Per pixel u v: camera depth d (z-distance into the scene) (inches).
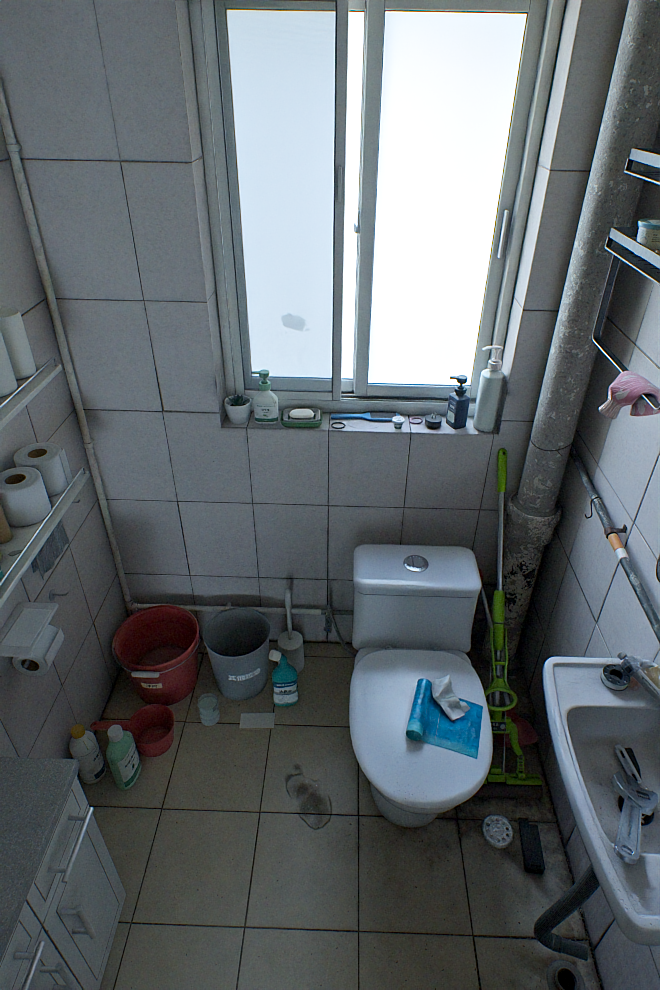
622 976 54.53
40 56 52.09
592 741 47.48
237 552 83.61
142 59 52.01
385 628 72.77
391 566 71.70
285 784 74.64
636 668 48.04
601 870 37.25
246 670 80.50
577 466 65.82
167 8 49.99
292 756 77.73
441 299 69.48
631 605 54.77
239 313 69.27
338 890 65.00
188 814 71.43
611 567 59.08
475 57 56.57
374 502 78.13
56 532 63.18
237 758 77.39
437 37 55.79
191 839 69.10
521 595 78.30
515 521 72.01
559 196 57.23
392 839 69.44
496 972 59.24
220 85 56.71
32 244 60.98
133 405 71.05
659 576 41.65
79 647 74.69
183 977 58.52
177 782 74.64
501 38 55.71
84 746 70.51
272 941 61.08
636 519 54.36
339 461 74.72
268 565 84.82
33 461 56.43
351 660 90.71
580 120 53.71
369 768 59.55
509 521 73.77
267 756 77.74
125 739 70.85
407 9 54.38
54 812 44.32
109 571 83.55
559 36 54.13
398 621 72.11
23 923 41.07
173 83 52.93
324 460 74.70
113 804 72.27
